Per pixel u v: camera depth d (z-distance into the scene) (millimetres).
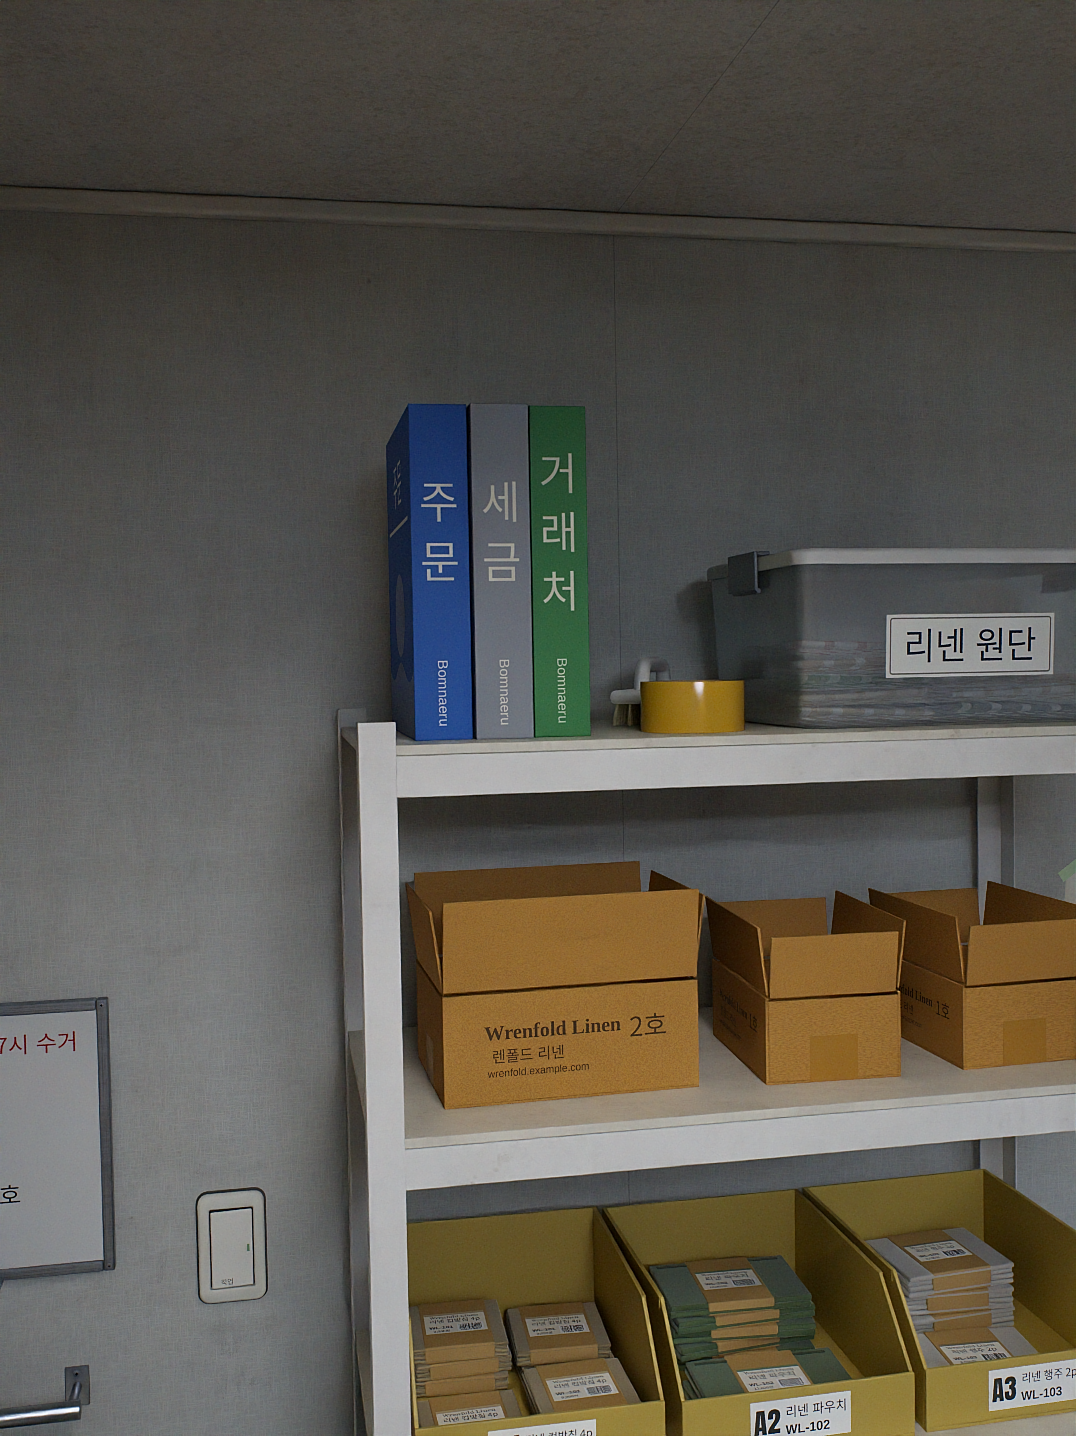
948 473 1712
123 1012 1548
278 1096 1583
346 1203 1601
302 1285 1595
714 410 1653
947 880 1729
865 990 1355
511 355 1606
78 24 1113
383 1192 1206
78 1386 1539
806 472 1678
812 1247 1581
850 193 1555
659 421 1641
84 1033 1529
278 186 1499
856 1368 1470
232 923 1567
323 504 1571
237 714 1560
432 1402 1385
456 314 1592
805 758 1269
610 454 1631
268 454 1558
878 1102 1293
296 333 1559
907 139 1394
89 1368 1553
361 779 1191
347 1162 1600
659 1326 1369
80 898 1535
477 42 1158
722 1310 1474
